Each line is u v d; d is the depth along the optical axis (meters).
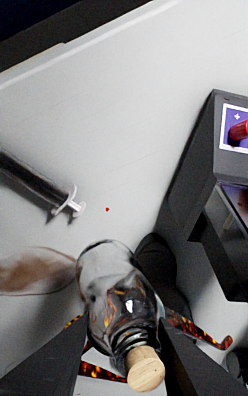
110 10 0.666
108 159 0.240
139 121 0.226
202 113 0.226
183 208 0.237
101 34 0.193
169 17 0.190
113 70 0.203
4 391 0.094
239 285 0.165
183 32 0.196
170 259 0.300
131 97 0.215
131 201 0.267
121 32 0.191
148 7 0.195
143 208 0.273
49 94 0.207
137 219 0.279
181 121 0.230
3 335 0.352
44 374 0.110
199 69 0.210
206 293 0.356
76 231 0.278
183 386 0.119
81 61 0.198
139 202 0.268
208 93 0.221
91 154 0.236
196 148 0.226
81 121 0.220
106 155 0.238
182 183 0.240
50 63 0.196
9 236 0.271
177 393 0.131
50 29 0.672
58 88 0.205
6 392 0.093
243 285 0.162
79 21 0.671
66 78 0.202
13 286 0.307
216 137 0.209
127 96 0.214
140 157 0.243
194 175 0.226
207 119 0.216
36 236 0.275
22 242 0.277
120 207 0.269
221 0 0.188
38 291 0.317
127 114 0.222
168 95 0.218
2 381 0.105
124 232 0.286
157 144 0.238
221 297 0.364
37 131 0.220
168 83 0.213
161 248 0.290
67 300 0.331
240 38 0.202
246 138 0.214
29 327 0.349
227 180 0.204
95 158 0.238
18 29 0.856
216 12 0.192
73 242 0.285
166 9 0.187
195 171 0.225
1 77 0.214
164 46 0.199
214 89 0.217
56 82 0.203
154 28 0.192
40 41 0.683
